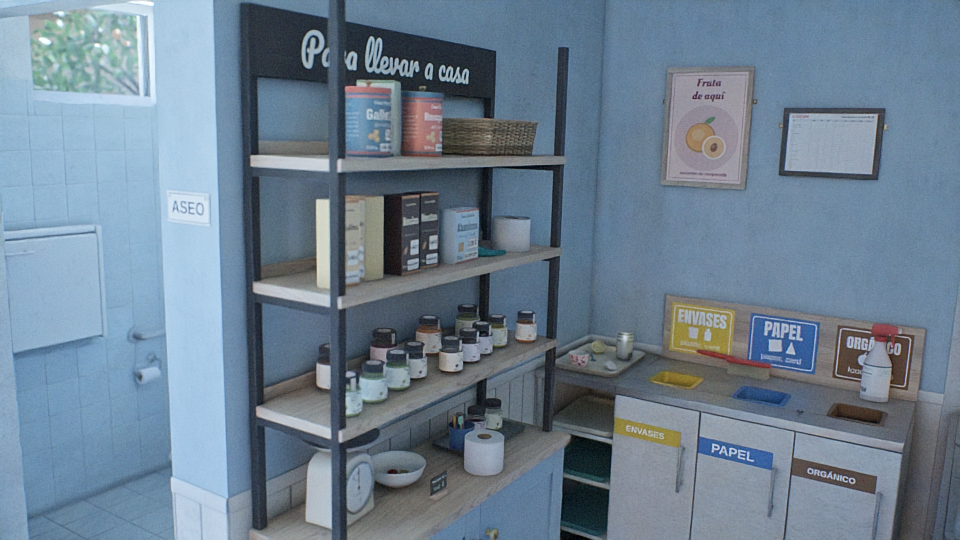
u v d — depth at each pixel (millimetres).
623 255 3285
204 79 1660
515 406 2917
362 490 1908
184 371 1830
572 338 3278
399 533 1861
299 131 1860
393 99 1832
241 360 1791
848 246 2807
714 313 3078
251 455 1831
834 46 2747
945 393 2693
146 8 3910
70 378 3697
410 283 1802
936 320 2684
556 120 2366
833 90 2767
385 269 1889
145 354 4026
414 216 1891
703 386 2846
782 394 2780
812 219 2862
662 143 3131
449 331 2462
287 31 1748
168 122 1744
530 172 2818
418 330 2241
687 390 2795
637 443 2817
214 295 1734
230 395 1776
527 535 2392
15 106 3345
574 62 3008
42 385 3586
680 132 3076
